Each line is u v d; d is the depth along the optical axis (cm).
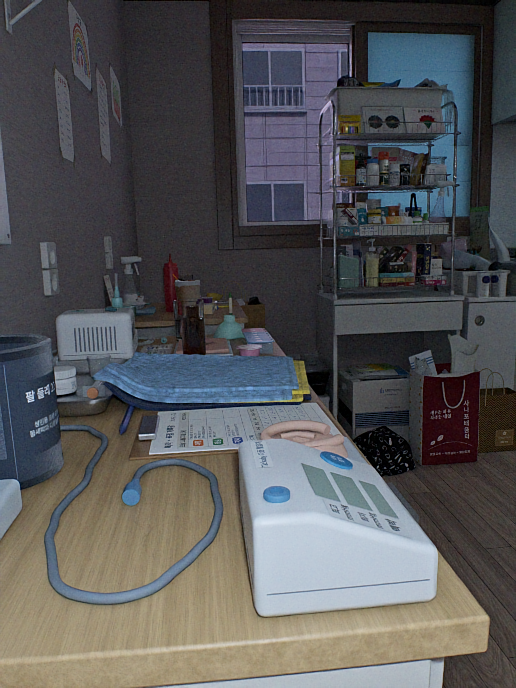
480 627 30.5
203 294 293.7
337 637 29.7
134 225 275.9
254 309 268.4
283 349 303.6
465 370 233.1
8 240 91.6
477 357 251.5
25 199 105.6
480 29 282.3
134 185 280.0
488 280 245.7
